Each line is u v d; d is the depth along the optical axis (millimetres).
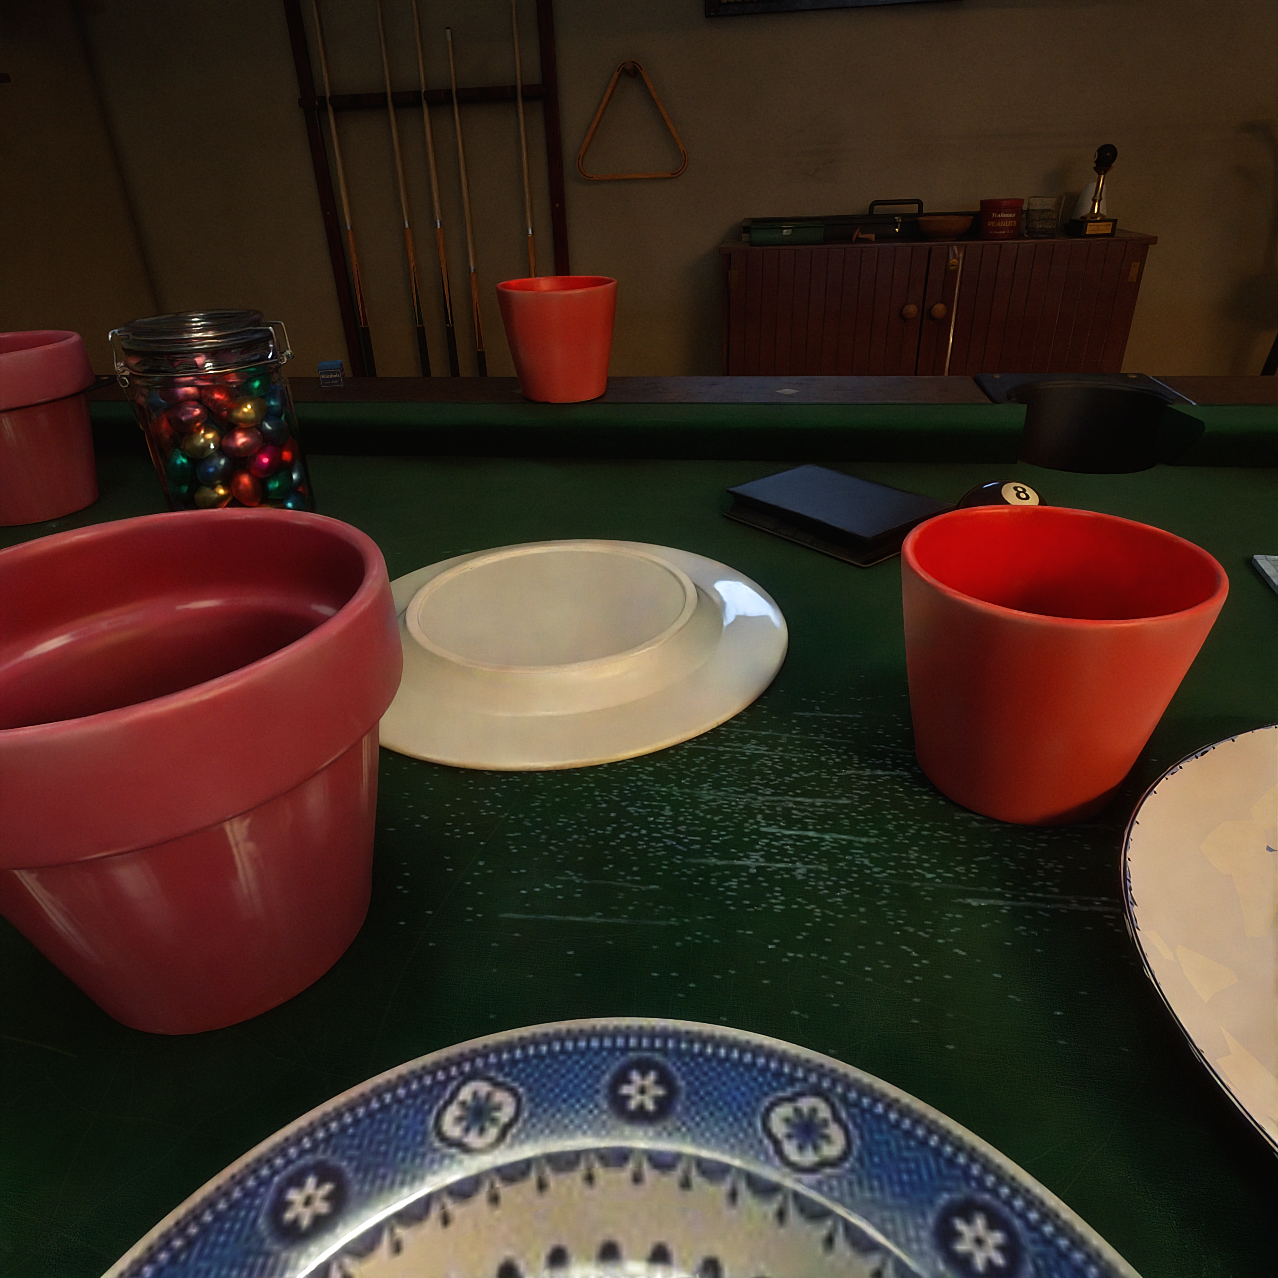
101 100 2645
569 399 765
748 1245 194
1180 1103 232
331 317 2854
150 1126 236
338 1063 251
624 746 375
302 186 2672
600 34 2361
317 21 2414
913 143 2367
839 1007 262
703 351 2718
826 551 561
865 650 451
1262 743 331
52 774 184
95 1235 212
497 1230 198
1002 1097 235
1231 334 2465
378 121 2551
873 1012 260
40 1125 238
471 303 2760
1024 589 367
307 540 291
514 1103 216
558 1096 218
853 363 2337
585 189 2550
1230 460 680
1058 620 272
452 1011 265
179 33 2523
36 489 654
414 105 2494
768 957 279
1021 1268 180
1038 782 312
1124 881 271
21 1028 265
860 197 2449
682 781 361
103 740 185
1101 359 2237
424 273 2739
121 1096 244
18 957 290
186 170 2704
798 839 327
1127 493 643
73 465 670
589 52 2385
